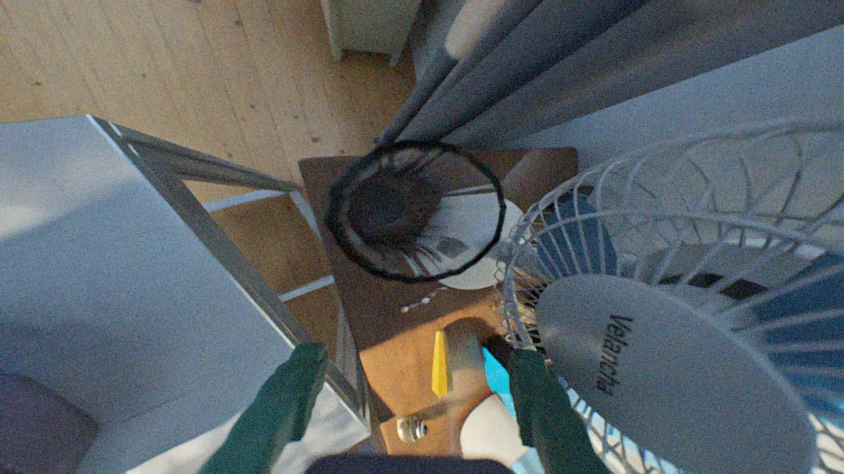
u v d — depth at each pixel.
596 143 0.368
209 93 0.804
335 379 0.305
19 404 0.171
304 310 1.046
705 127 0.258
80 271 0.182
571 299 0.102
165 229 0.197
